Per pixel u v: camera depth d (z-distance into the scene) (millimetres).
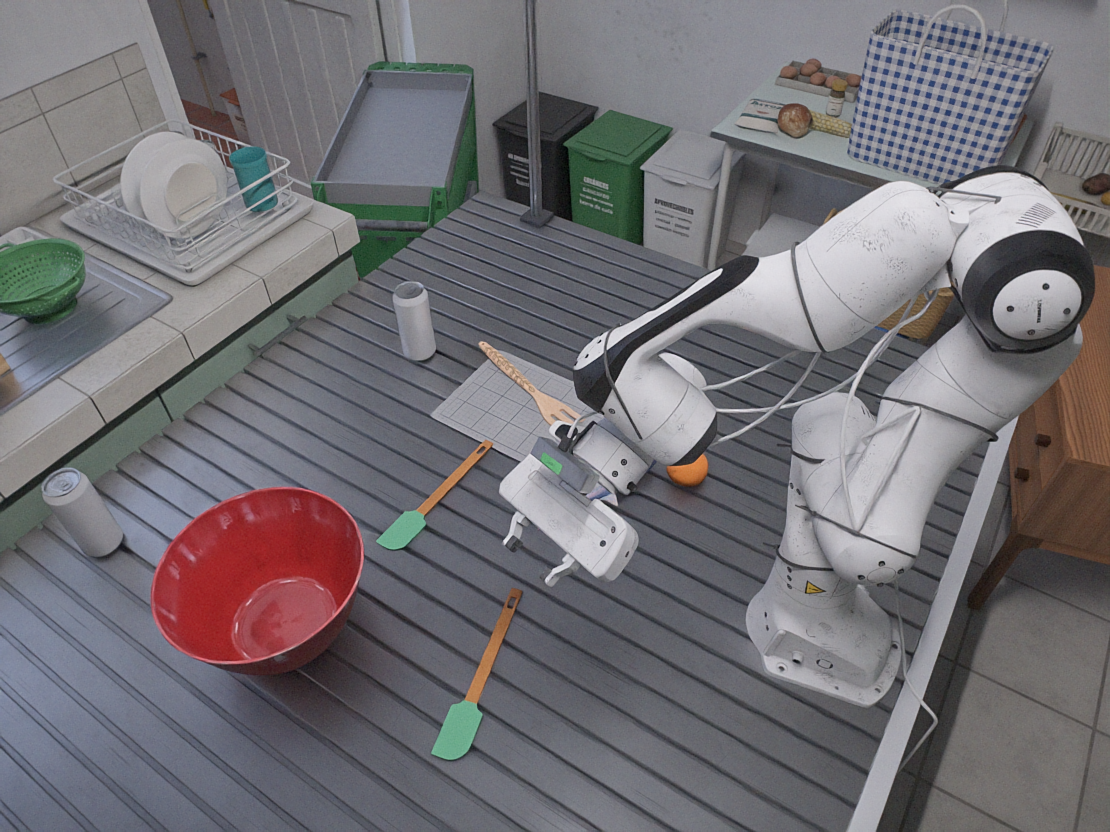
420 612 1216
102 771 1050
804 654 1117
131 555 1302
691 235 2893
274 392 1547
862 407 983
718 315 821
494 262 1837
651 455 943
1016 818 1731
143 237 1596
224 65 3853
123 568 1270
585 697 1122
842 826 1000
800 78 2559
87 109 1768
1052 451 1758
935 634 1188
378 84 2584
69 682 1136
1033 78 1846
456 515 1357
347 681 1139
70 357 1442
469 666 1155
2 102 1613
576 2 2982
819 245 763
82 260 1491
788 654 1133
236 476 1402
